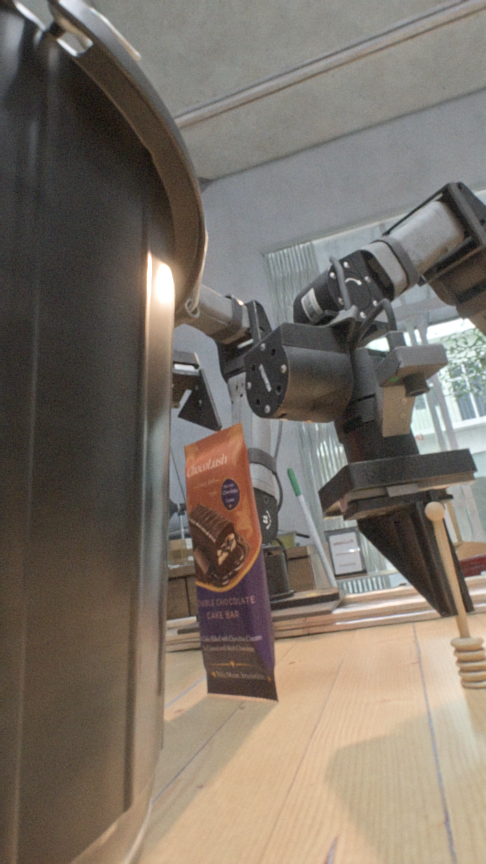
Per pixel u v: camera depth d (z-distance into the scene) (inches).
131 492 6.50
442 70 130.07
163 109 7.21
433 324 203.07
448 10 33.38
